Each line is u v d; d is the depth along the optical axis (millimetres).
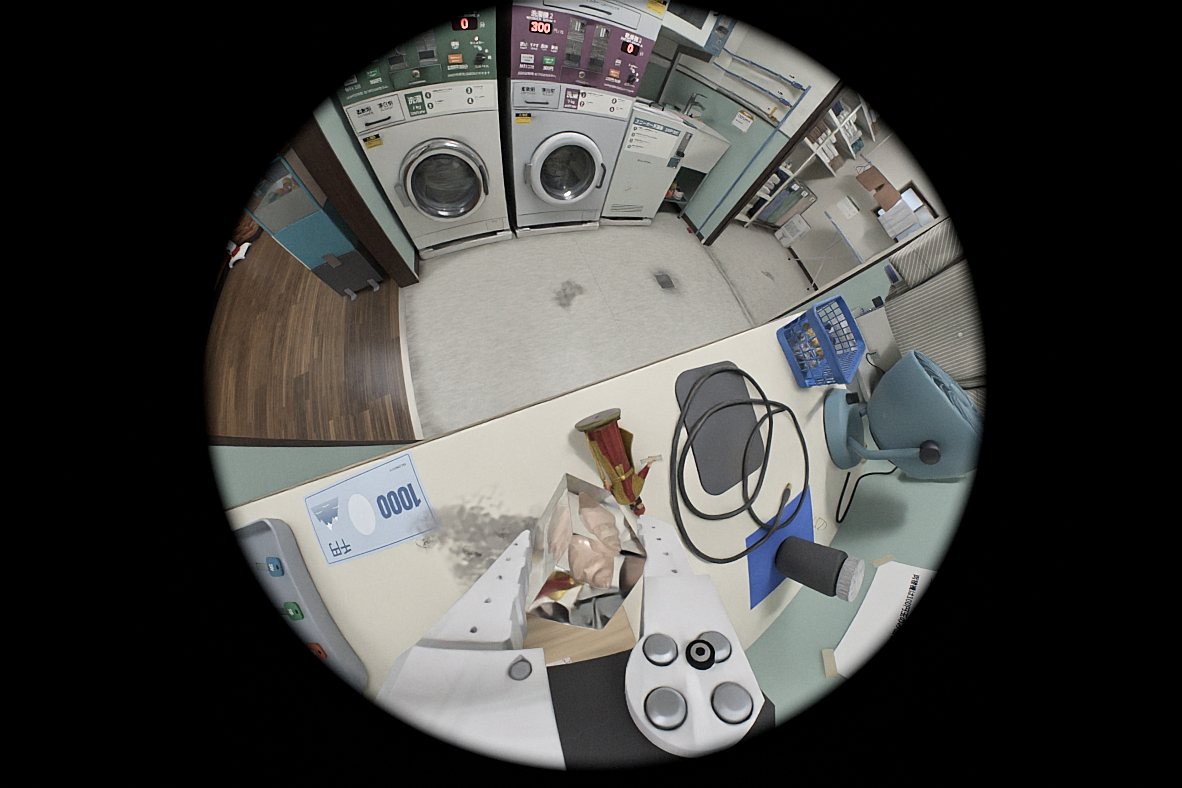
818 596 164
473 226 1022
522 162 777
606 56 381
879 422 190
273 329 656
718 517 184
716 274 1641
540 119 598
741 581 175
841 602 132
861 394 544
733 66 583
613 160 911
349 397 766
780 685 85
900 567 104
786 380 274
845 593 97
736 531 191
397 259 800
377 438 769
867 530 196
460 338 997
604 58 388
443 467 147
